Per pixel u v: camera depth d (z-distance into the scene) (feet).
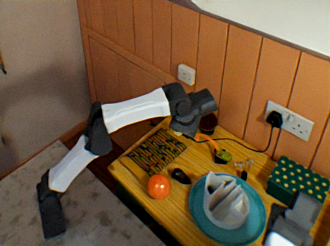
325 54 2.481
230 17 3.106
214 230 3.010
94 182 3.520
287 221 1.840
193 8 3.737
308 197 1.964
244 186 3.360
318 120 3.070
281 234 1.771
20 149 6.344
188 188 3.458
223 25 3.610
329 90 2.881
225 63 3.780
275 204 2.342
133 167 3.699
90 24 6.047
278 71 3.251
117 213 3.181
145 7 4.589
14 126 6.061
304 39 2.617
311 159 3.289
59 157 3.857
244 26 3.059
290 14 2.762
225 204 3.168
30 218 3.192
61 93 6.640
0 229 3.103
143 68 5.095
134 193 3.464
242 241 2.889
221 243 2.856
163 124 4.323
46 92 6.349
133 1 4.758
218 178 3.133
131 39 5.152
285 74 3.198
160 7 4.338
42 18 5.743
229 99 3.931
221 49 3.757
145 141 3.993
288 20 2.754
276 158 3.657
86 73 6.966
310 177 3.154
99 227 3.066
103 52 5.941
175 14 4.158
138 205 3.582
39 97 6.265
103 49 5.900
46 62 6.115
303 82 3.066
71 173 2.961
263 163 3.640
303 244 1.688
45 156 3.884
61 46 6.247
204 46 3.956
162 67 4.777
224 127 4.176
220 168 3.643
